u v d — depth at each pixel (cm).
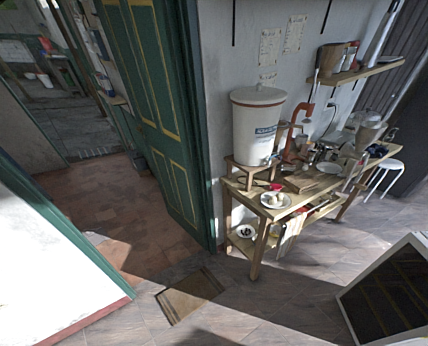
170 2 79.1
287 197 115.6
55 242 98.9
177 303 165.4
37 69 751.9
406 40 174.2
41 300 116.2
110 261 197.4
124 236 221.4
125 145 356.4
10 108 265.8
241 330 150.8
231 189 129.0
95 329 152.5
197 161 128.5
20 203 81.8
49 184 295.0
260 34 95.3
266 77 109.5
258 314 159.1
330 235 219.0
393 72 190.4
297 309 161.5
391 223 230.8
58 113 516.2
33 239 92.7
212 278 181.1
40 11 555.2
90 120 491.8
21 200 81.4
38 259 99.8
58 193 279.6
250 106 88.6
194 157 124.6
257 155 107.8
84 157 354.0
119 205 261.0
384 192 257.8
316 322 154.2
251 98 87.6
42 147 300.7
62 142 399.2
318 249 205.3
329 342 144.3
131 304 166.0
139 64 114.7
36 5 563.9
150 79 114.3
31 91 637.3
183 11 78.2
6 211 81.2
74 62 571.2
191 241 214.9
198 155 120.0
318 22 110.0
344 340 145.2
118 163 343.3
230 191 138.1
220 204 155.7
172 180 171.7
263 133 98.5
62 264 108.6
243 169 112.4
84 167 332.3
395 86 210.8
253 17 89.7
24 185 80.5
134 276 185.0
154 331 150.8
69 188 288.7
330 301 165.9
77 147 385.3
